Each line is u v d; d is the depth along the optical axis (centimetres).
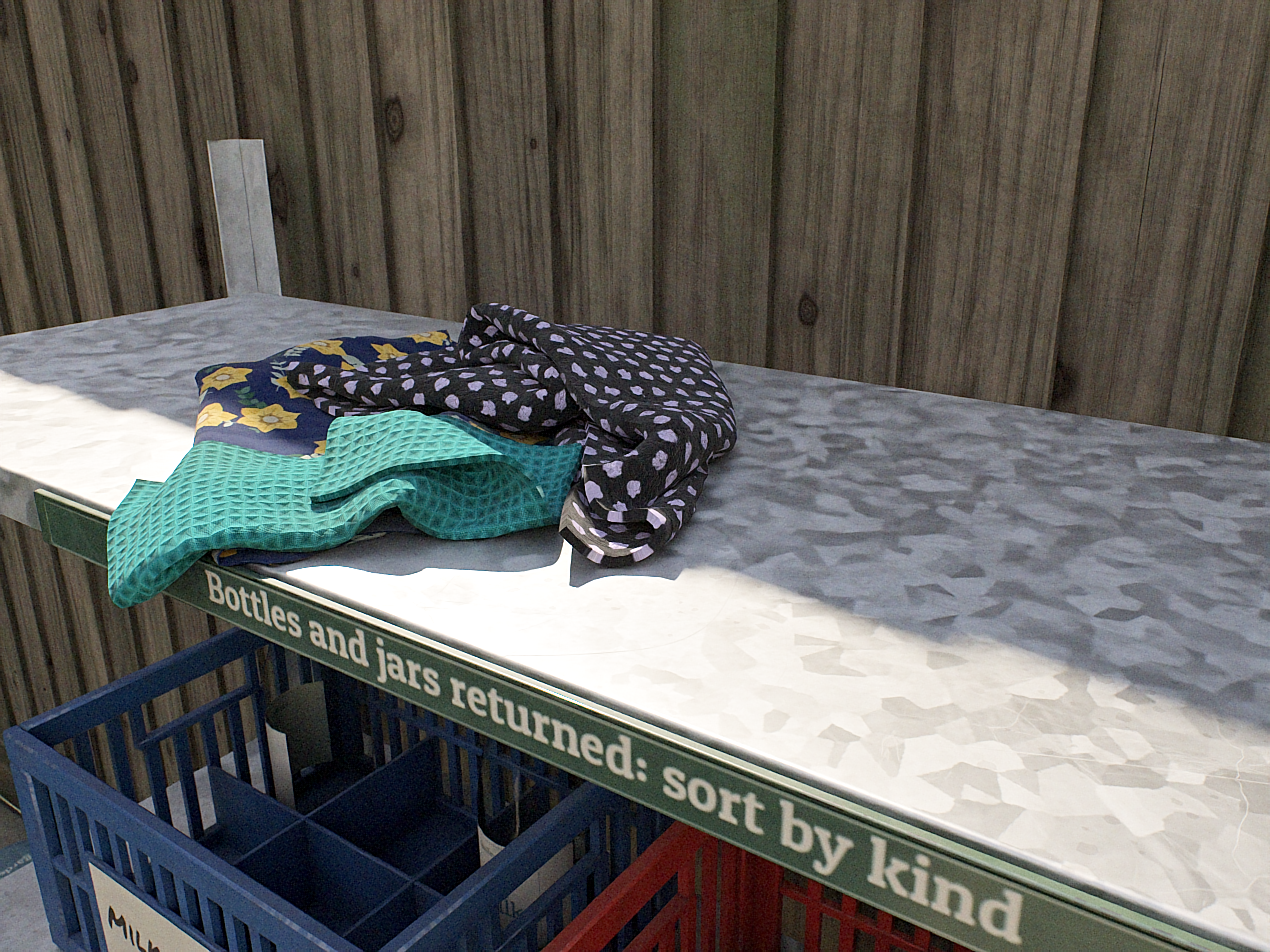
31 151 130.1
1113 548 41.9
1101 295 63.3
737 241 76.1
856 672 33.1
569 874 70.5
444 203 91.8
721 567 40.6
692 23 73.8
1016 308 65.9
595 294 85.4
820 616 36.7
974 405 61.5
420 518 42.5
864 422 58.5
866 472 50.7
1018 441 55.0
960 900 25.6
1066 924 24.1
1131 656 33.9
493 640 35.3
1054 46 60.5
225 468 46.0
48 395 65.9
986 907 25.2
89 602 155.9
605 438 50.3
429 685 35.7
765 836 28.7
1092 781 27.7
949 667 33.3
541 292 88.0
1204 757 28.7
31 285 139.6
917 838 25.9
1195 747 29.1
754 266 75.6
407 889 77.0
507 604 37.8
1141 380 63.0
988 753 29.0
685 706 31.4
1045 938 24.5
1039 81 61.5
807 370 76.2
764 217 74.0
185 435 57.6
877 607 37.3
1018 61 62.0
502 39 83.5
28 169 132.1
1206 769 28.2
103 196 124.6
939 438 55.7
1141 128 59.5
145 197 119.1
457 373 55.2
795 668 33.4
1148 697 31.6
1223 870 24.5
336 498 44.2
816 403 62.3
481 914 62.0
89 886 76.1
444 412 52.7
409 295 98.5
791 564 40.8
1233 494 47.4
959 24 63.7
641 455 43.9
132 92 115.5
